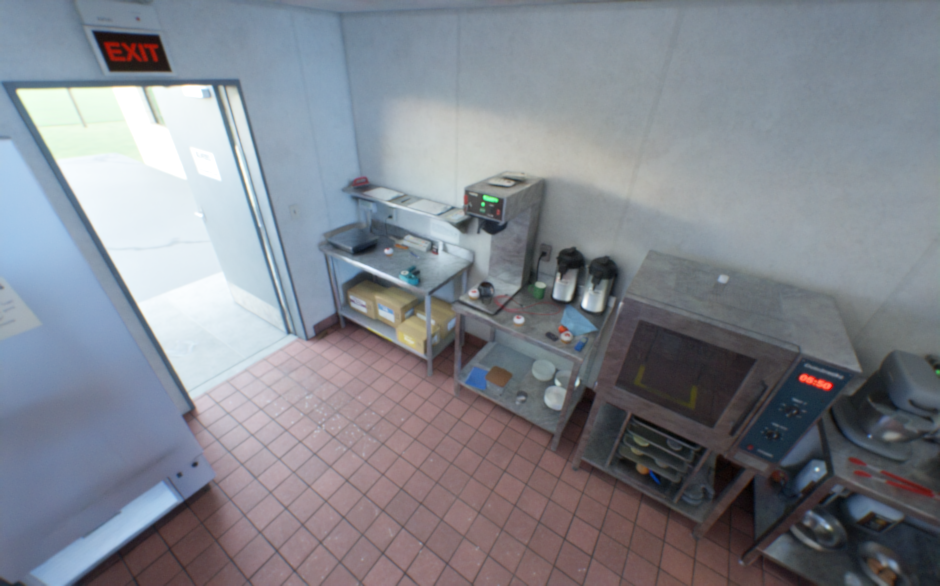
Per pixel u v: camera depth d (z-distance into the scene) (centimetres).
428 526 205.3
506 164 239.7
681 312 149.6
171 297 385.2
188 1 191.6
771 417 146.2
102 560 175.0
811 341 135.8
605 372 182.3
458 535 201.9
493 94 224.0
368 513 209.9
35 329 125.8
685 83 170.3
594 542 201.6
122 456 162.2
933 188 142.2
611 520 211.7
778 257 179.6
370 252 298.6
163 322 349.5
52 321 128.7
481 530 204.5
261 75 231.9
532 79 207.4
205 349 320.0
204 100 240.4
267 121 244.1
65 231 123.9
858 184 153.2
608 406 262.1
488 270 260.9
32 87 157.9
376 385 292.3
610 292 238.3
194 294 391.5
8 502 135.0
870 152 147.3
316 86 264.1
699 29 159.6
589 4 177.4
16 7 148.8
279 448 242.5
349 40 266.5
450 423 264.2
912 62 132.0
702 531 199.3
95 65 171.9
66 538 154.6
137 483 171.5
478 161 250.5
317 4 224.7
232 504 211.4
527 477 231.9
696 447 186.3
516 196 196.2
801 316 149.7
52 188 173.4
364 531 201.9
